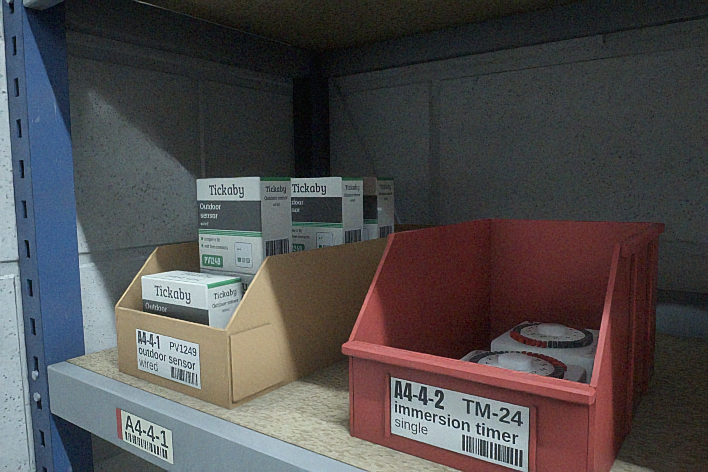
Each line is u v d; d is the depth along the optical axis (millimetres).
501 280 530
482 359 374
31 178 491
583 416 265
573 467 269
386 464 317
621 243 300
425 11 625
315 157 820
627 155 606
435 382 313
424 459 322
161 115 651
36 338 513
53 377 500
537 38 630
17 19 483
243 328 406
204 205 499
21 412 533
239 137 754
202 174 709
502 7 614
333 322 498
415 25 680
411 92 761
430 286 432
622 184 612
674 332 580
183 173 680
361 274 532
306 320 466
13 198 520
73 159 566
